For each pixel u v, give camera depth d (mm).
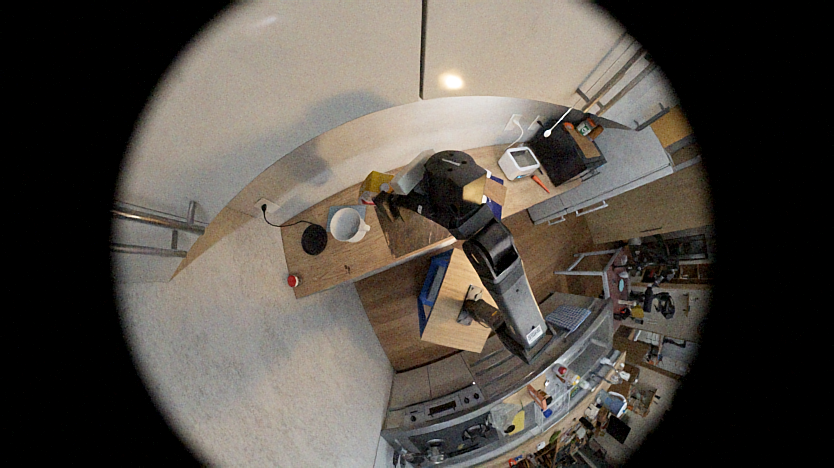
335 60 59
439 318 639
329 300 960
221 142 58
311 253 652
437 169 160
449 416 604
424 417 653
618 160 401
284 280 612
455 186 150
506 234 185
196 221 92
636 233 791
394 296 1499
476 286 646
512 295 191
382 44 58
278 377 323
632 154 293
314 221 691
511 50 66
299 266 662
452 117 480
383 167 676
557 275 1513
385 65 78
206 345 148
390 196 249
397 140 532
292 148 120
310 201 659
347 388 632
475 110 457
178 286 124
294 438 198
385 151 572
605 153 471
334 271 661
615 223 1093
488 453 460
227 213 347
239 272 362
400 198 248
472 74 101
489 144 736
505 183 718
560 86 103
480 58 80
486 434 532
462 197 156
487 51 72
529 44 55
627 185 401
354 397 629
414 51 70
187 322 121
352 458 290
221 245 304
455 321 636
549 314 1039
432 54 75
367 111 123
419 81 110
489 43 62
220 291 260
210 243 258
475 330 629
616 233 1106
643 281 913
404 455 466
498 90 125
